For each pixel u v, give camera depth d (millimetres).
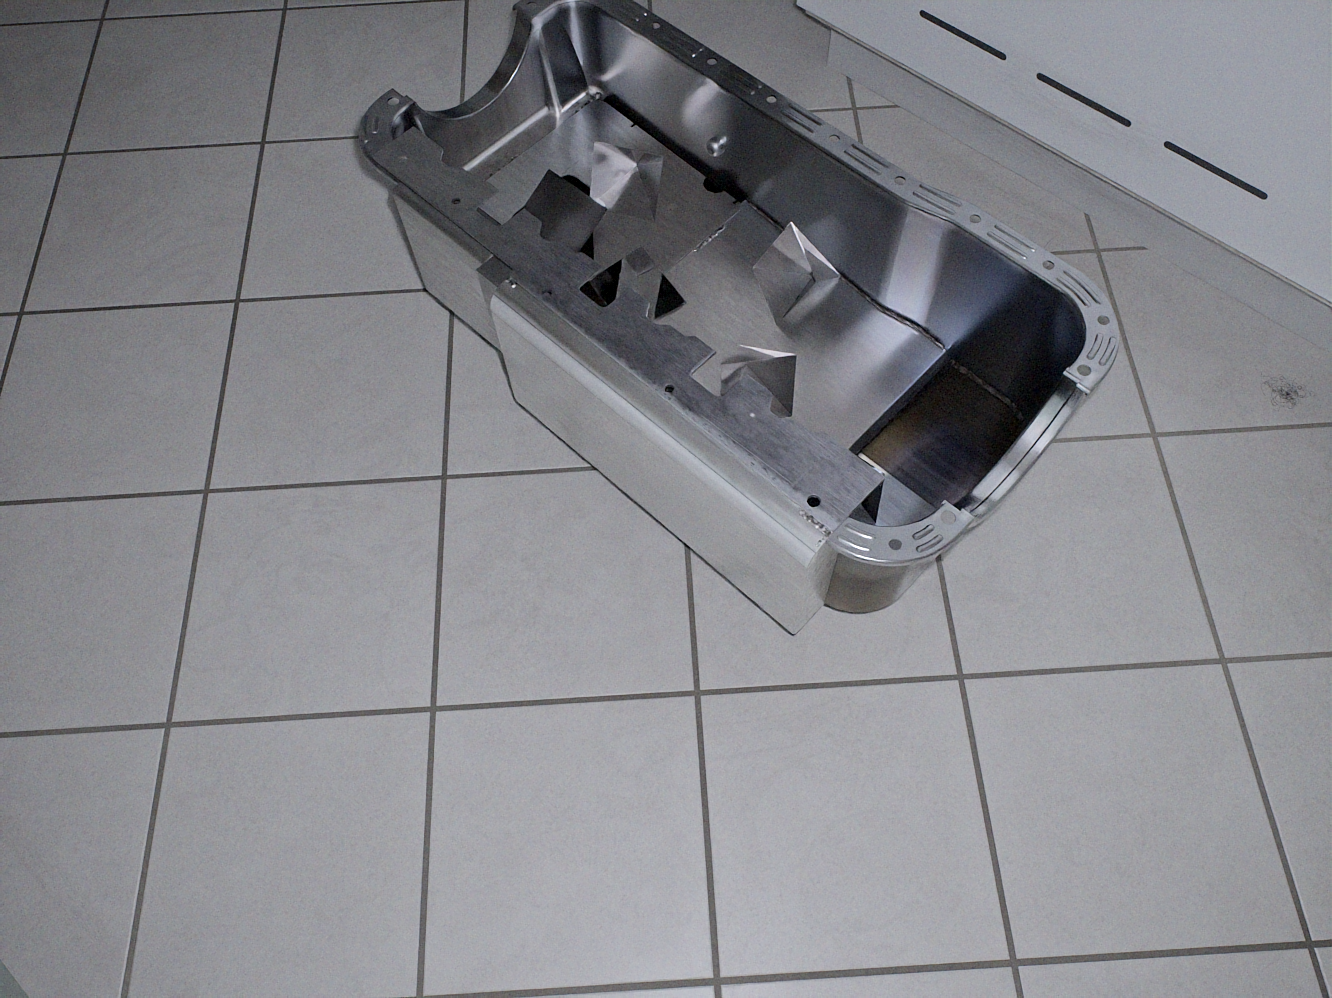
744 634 850
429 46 1169
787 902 758
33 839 789
